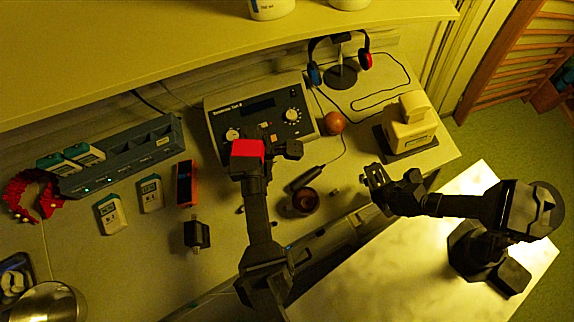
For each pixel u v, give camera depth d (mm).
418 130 682
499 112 2278
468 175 850
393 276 587
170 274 238
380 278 565
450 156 872
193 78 337
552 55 1878
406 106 606
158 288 208
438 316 614
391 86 820
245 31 258
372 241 589
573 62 2242
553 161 2445
